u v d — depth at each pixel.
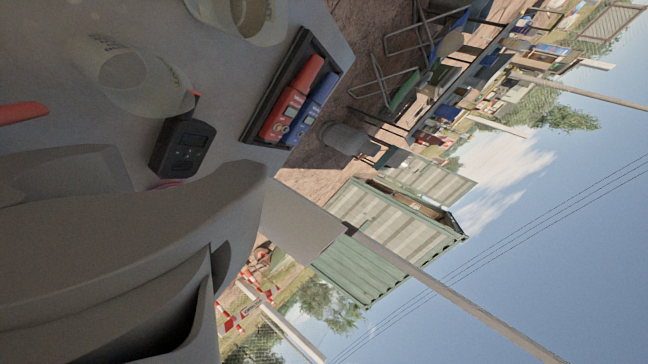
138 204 0.066
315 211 0.350
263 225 0.339
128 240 0.054
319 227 0.320
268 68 0.266
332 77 0.325
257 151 0.374
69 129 0.177
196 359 0.050
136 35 0.163
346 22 1.225
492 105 4.835
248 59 0.239
